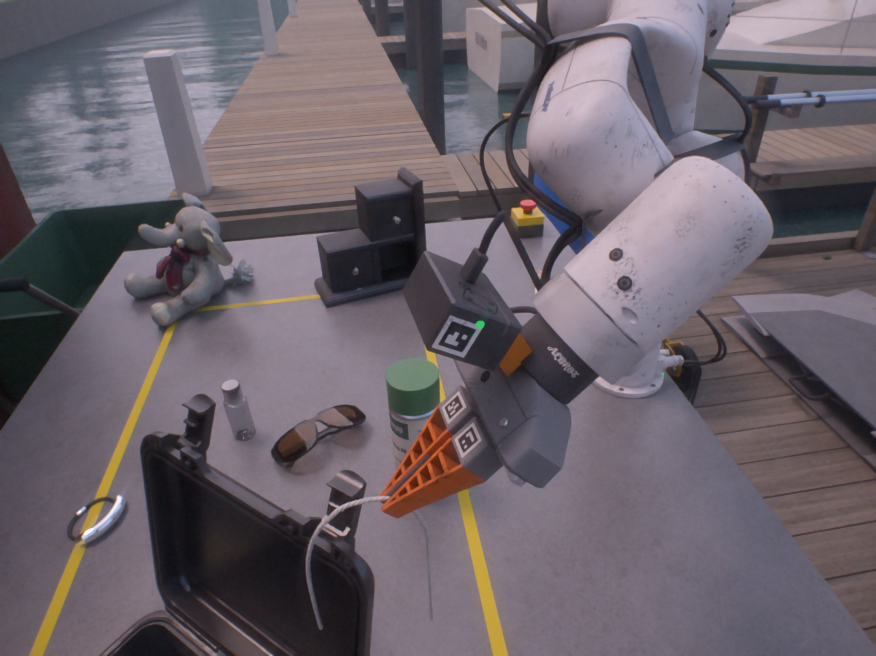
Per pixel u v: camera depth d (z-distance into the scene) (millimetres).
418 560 710
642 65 384
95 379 1036
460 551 719
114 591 687
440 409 410
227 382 857
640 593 663
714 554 701
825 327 2330
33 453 885
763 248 328
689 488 787
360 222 1244
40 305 2108
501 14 431
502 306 328
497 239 1464
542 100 391
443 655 613
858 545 1651
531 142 381
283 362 1060
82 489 822
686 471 812
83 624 653
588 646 615
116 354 1100
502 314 316
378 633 636
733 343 2494
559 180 374
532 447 330
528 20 421
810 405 2136
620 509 763
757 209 312
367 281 1246
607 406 931
